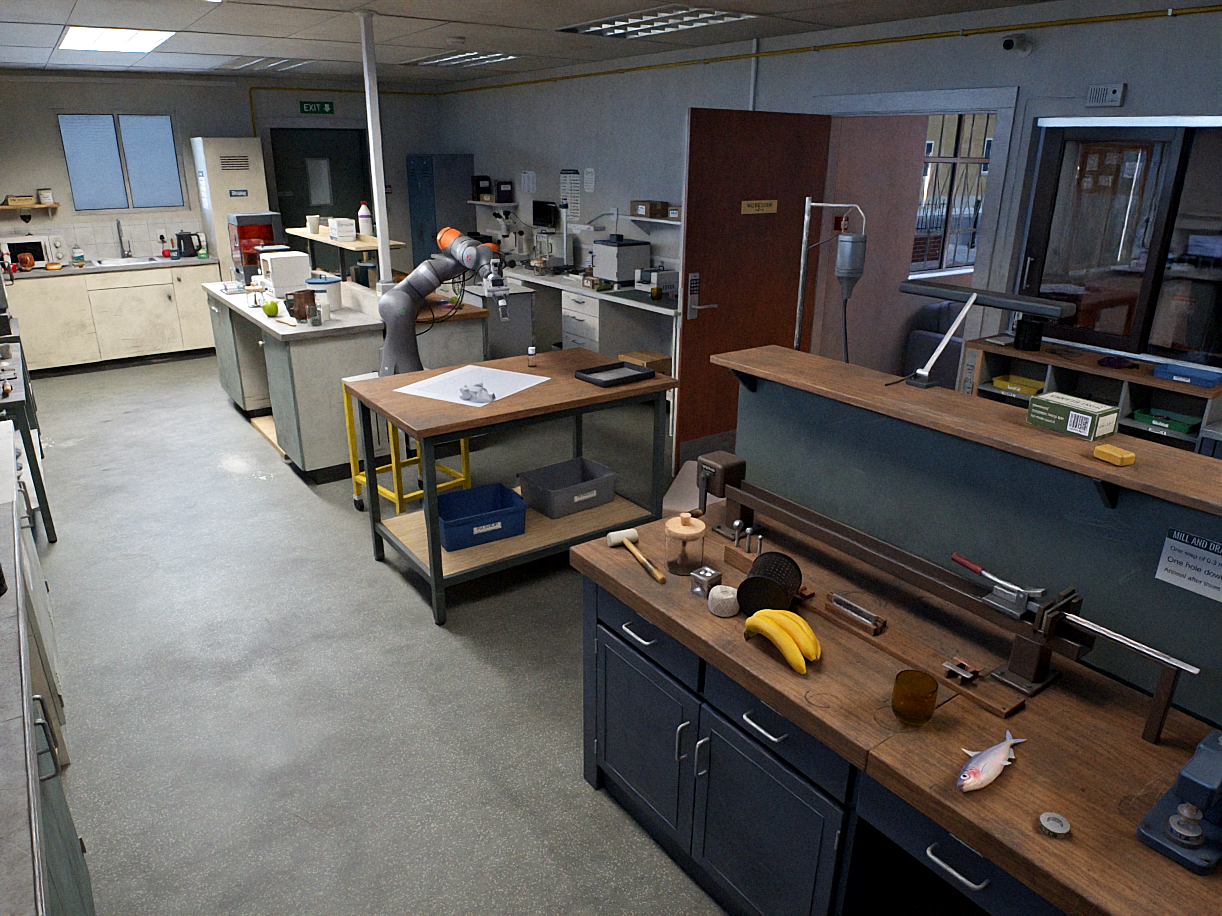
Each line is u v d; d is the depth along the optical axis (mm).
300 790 2453
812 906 1737
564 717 2792
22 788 1222
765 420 2379
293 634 3254
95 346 7014
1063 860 1235
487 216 8294
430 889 2124
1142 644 1624
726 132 4291
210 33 4803
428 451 3067
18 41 4968
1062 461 1563
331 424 4653
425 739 2678
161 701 2841
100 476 4814
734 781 1878
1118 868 1218
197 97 7394
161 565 3782
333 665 3060
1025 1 3644
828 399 2171
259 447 5308
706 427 4849
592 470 4130
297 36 4998
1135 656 1640
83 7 3881
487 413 3165
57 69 6662
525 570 3774
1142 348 3690
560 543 3592
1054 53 3646
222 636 3233
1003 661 1735
